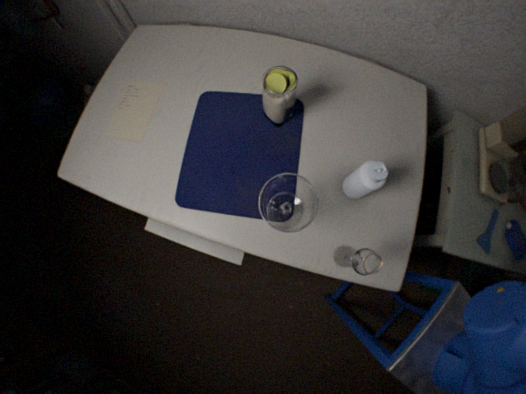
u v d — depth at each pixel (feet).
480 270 2.770
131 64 1.971
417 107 1.843
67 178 1.767
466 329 0.975
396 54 2.014
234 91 1.871
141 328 4.082
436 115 2.640
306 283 4.257
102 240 4.419
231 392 3.831
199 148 1.772
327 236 1.655
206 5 2.060
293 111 1.819
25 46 2.903
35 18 2.067
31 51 3.139
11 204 4.595
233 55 1.946
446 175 2.427
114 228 4.466
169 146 1.790
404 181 1.720
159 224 1.753
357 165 1.745
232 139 1.781
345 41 2.127
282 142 1.772
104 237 4.431
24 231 4.446
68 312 4.087
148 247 4.396
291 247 1.645
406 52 1.925
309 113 1.825
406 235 1.645
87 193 4.614
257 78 1.892
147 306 4.175
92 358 3.884
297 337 4.064
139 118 1.844
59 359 3.133
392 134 1.792
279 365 3.954
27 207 4.571
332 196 1.705
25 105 3.439
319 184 1.722
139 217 4.506
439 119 2.684
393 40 1.855
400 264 1.606
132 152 1.789
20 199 4.618
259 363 3.966
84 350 3.914
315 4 1.773
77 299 4.159
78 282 4.236
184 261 4.347
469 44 1.416
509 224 1.916
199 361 3.968
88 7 2.053
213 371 3.928
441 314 1.511
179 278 4.287
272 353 4.007
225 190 1.712
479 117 2.218
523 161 1.534
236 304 4.197
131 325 4.089
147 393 3.769
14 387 1.581
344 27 1.944
